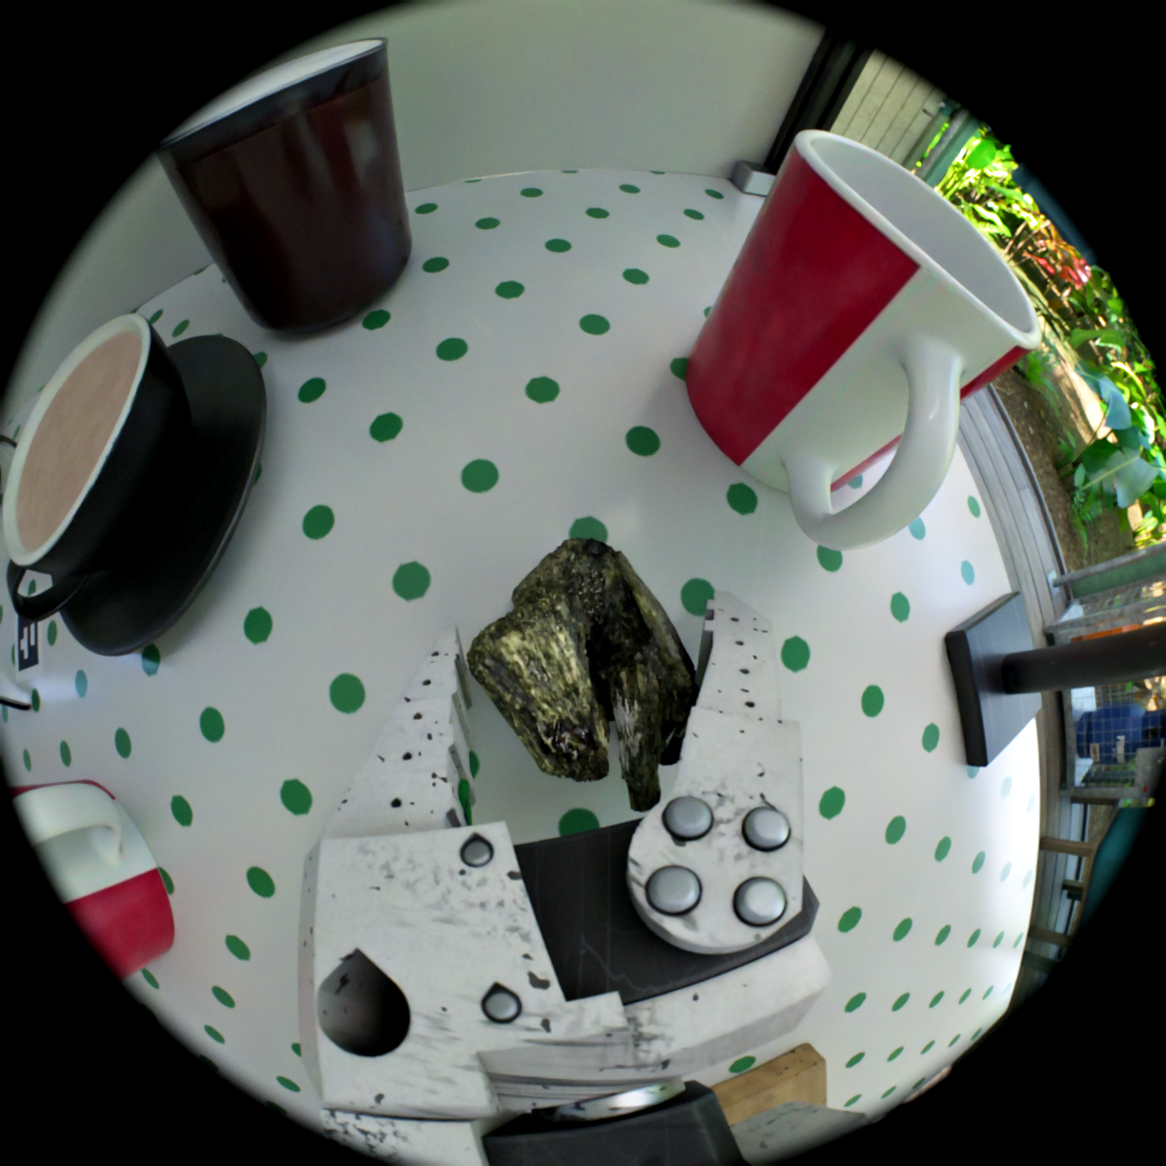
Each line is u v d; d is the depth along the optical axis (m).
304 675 0.115
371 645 0.120
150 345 0.071
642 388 0.148
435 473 0.133
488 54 0.095
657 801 0.090
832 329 0.081
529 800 0.116
